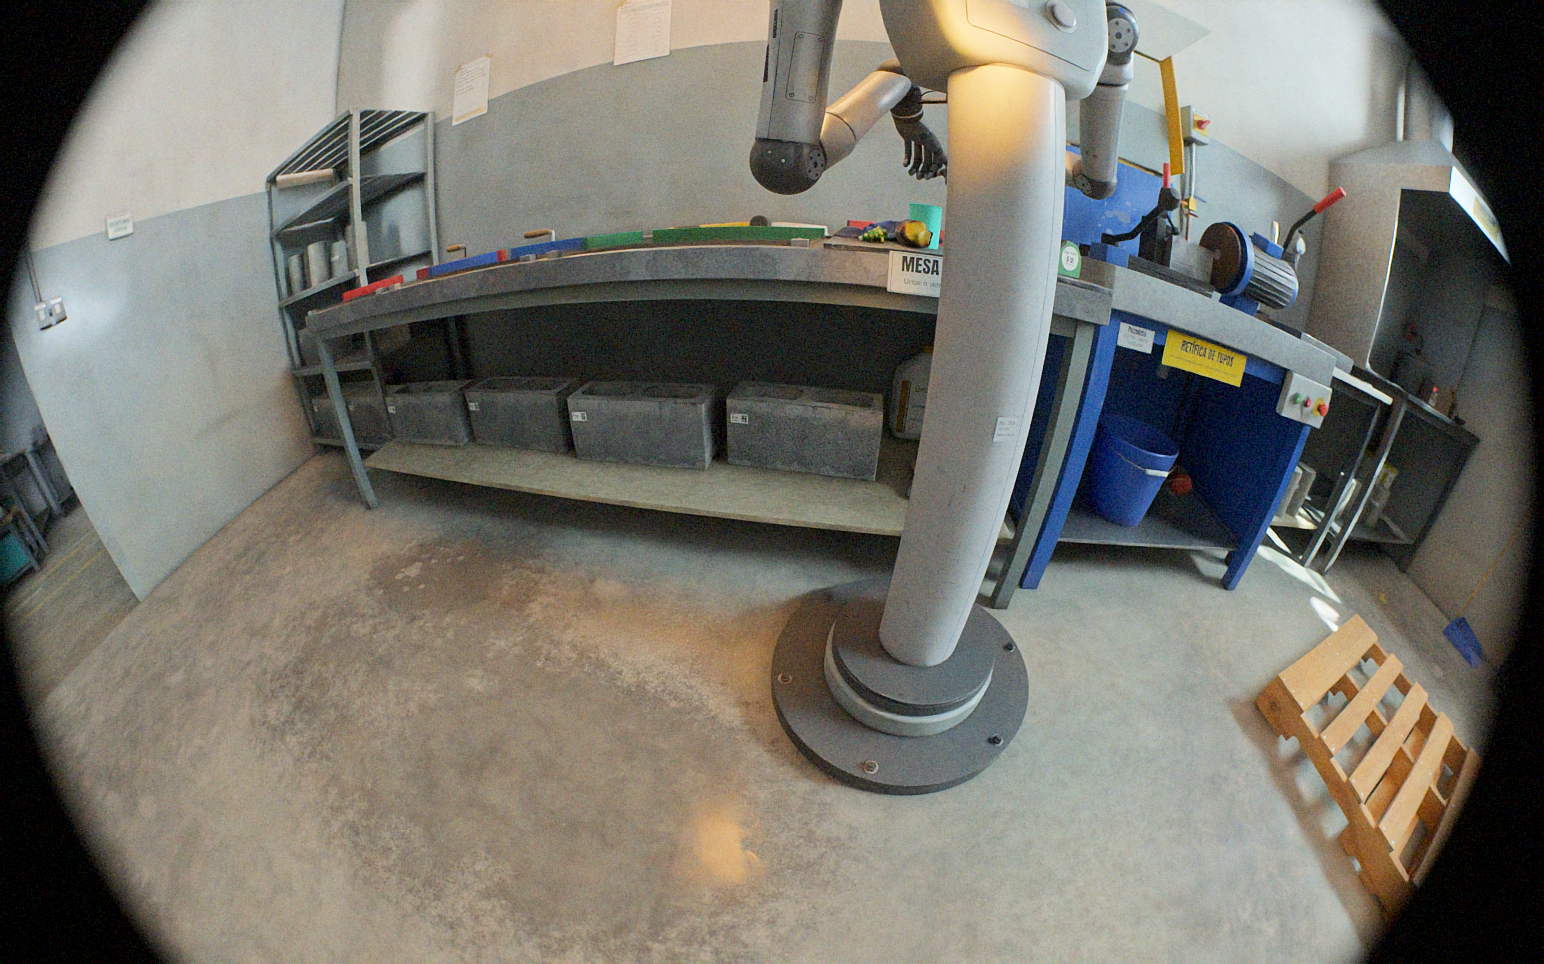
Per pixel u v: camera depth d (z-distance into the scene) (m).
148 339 0.647
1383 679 0.362
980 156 0.396
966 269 0.472
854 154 1.250
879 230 0.848
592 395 1.230
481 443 1.415
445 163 1.412
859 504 1.125
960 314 0.501
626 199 1.442
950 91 0.394
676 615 1.063
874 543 1.296
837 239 0.924
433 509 1.403
